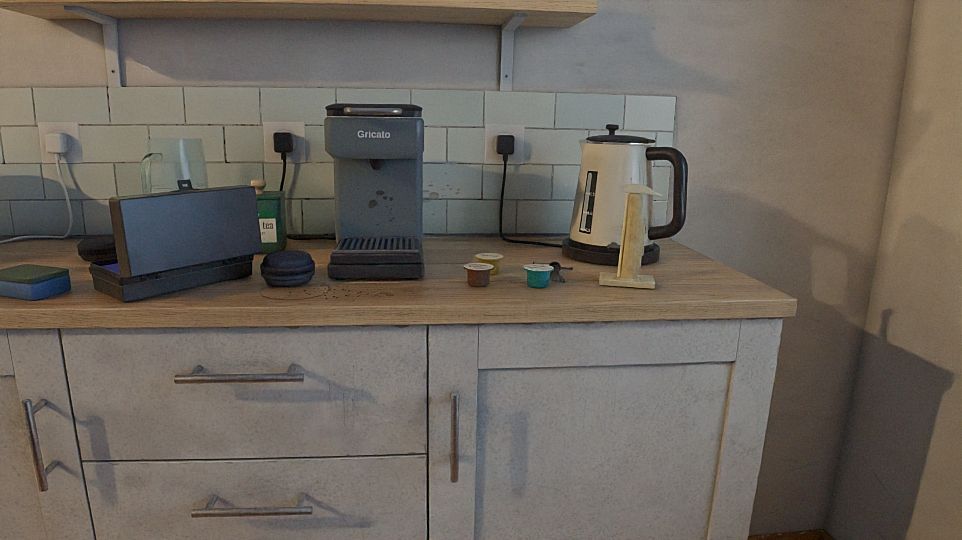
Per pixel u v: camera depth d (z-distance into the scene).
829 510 1.602
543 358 0.878
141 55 1.165
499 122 1.262
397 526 0.919
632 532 0.977
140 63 1.169
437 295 0.872
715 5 1.258
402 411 0.875
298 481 0.884
